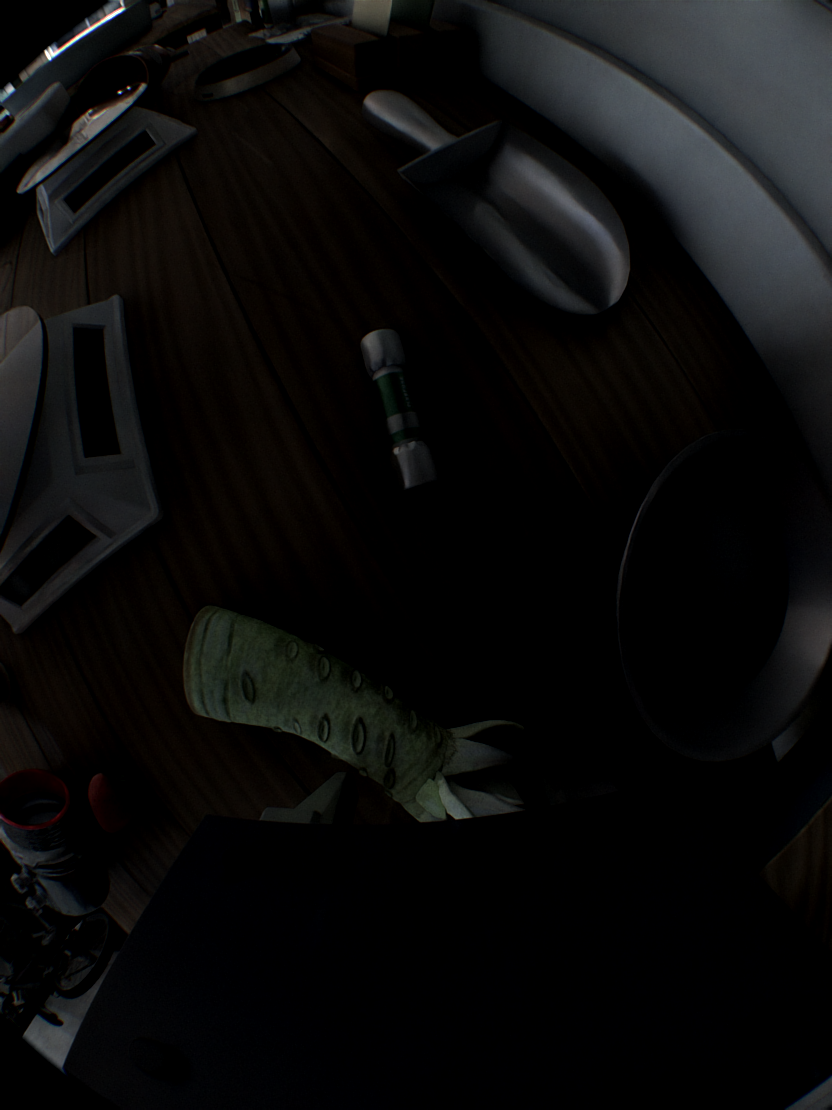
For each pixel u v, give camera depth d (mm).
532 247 131
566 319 135
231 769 120
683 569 130
